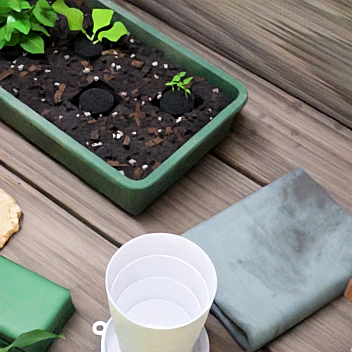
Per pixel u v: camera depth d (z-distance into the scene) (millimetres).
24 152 723
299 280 628
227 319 622
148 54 742
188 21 811
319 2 693
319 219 665
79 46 735
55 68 727
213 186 712
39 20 697
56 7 718
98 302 636
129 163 664
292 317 614
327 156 741
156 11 833
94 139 673
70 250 663
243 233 652
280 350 620
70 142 660
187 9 802
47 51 731
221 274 627
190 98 705
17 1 691
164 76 728
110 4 766
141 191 640
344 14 684
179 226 684
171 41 740
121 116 693
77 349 611
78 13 730
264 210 667
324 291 625
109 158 668
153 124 686
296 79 766
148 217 688
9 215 671
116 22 727
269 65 777
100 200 696
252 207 668
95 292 641
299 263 638
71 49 752
